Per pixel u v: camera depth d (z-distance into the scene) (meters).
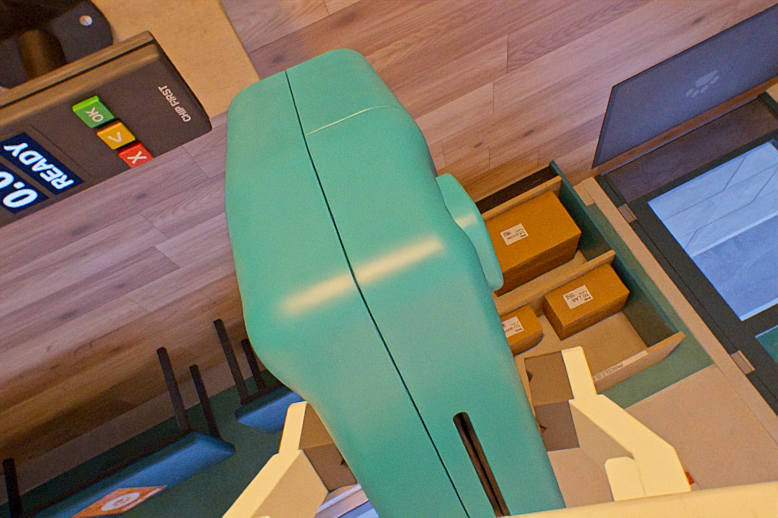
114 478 2.378
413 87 1.953
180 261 2.167
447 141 2.288
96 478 2.418
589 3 2.005
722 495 0.111
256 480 0.153
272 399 2.414
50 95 0.399
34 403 2.531
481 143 2.405
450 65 1.947
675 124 3.045
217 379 2.980
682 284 2.862
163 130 0.453
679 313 2.795
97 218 1.816
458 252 0.117
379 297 0.116
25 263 1.842
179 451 2.390
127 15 0.496
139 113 0.431
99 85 0.401
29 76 0.451
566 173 2.968
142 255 2.047
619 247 2.974
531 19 1.941
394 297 0.116
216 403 2.940
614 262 2.631
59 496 2.411
